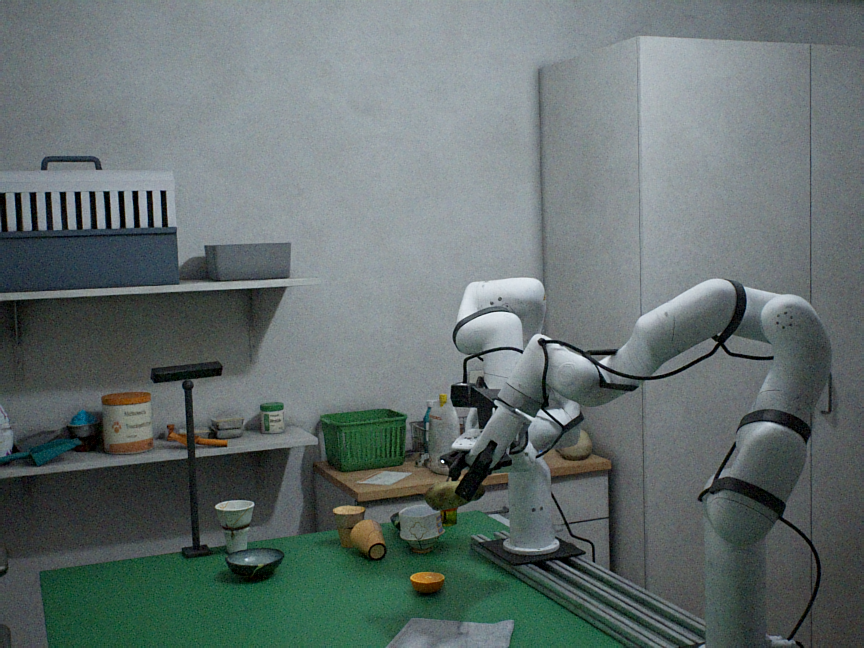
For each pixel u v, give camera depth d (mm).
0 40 2866
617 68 3045
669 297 3027
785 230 3167
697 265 3056
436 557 2448
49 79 2919
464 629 1989
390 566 2393
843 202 3243
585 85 3213
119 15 2977
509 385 1832
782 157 3145
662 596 3087
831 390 3225
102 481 3045
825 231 3224
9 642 1333
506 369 2190
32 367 2953
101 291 2682
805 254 3201
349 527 2530
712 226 3067
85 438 2924
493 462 1804
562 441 2341
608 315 3174
